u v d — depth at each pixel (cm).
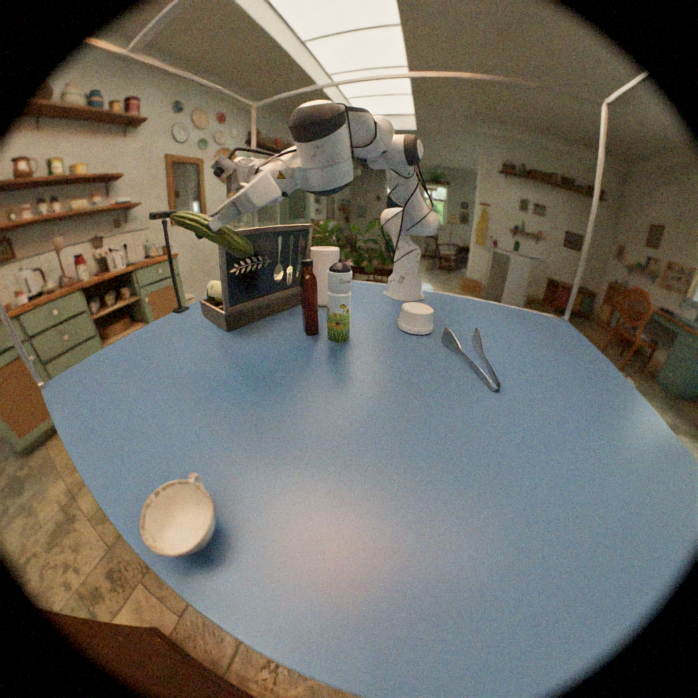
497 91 168.0
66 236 102.0
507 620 12.7
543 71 107.2
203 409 41.4
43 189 72.7
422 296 103.8
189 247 234.5
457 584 17.4
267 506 26.5
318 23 115.9
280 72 169.5
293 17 104.9
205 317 82.7
